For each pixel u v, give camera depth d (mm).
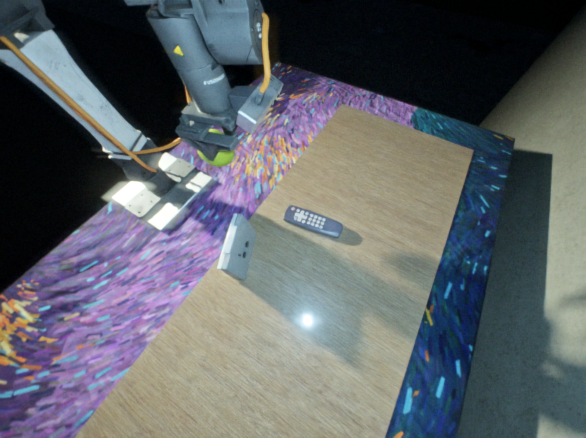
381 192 580
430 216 544
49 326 438
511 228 722
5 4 243
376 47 2430
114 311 450
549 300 489
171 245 519
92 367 404
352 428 358
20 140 1795
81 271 491
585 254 463
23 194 1533
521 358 485
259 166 632
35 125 1882
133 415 369
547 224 593
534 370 448
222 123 291
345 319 436
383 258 494
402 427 360
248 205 569
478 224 535
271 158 646
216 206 569
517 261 630
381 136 681
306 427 359
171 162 624
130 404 376
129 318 444
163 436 356
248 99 260
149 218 538
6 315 449
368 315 439
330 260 494
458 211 553
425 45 2440
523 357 482
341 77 2159
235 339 421
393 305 447
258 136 691
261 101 264
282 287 467
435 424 361
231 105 302
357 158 638
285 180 603
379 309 444
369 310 443
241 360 405
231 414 368
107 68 2301
